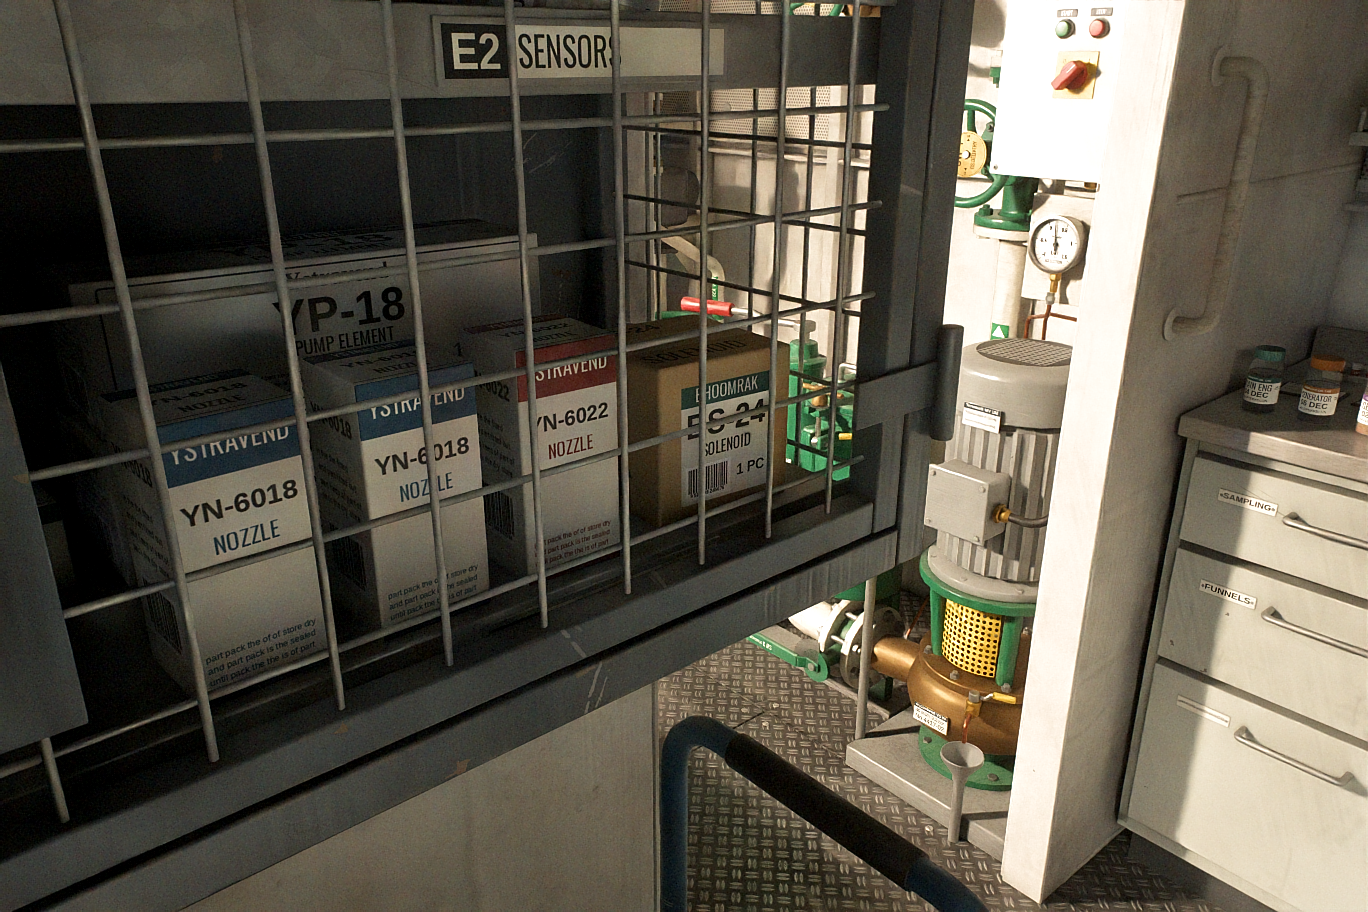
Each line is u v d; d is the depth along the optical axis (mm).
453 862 938
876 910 1890
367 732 437
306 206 682
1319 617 1593
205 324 549
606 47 459
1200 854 1840
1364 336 1898
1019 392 1814
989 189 1878
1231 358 1786
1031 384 1803
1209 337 1703
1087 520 1642
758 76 524
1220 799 1786
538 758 972
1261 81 1419
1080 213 1852
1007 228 2014
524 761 961
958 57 566
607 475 569
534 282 667
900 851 737
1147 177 1447
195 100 361
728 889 1935
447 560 517
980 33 2427
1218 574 1692
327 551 535
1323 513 1553
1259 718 1700
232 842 409
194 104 623
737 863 1996
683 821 955
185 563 431
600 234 817
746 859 2005
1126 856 2021
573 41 448
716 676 2588
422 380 415
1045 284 1934
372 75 398
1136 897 1925
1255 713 1703
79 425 559
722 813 2125
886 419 609
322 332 589
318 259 576
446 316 634
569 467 481
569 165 804
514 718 487
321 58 384
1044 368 1820
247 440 435
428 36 408
